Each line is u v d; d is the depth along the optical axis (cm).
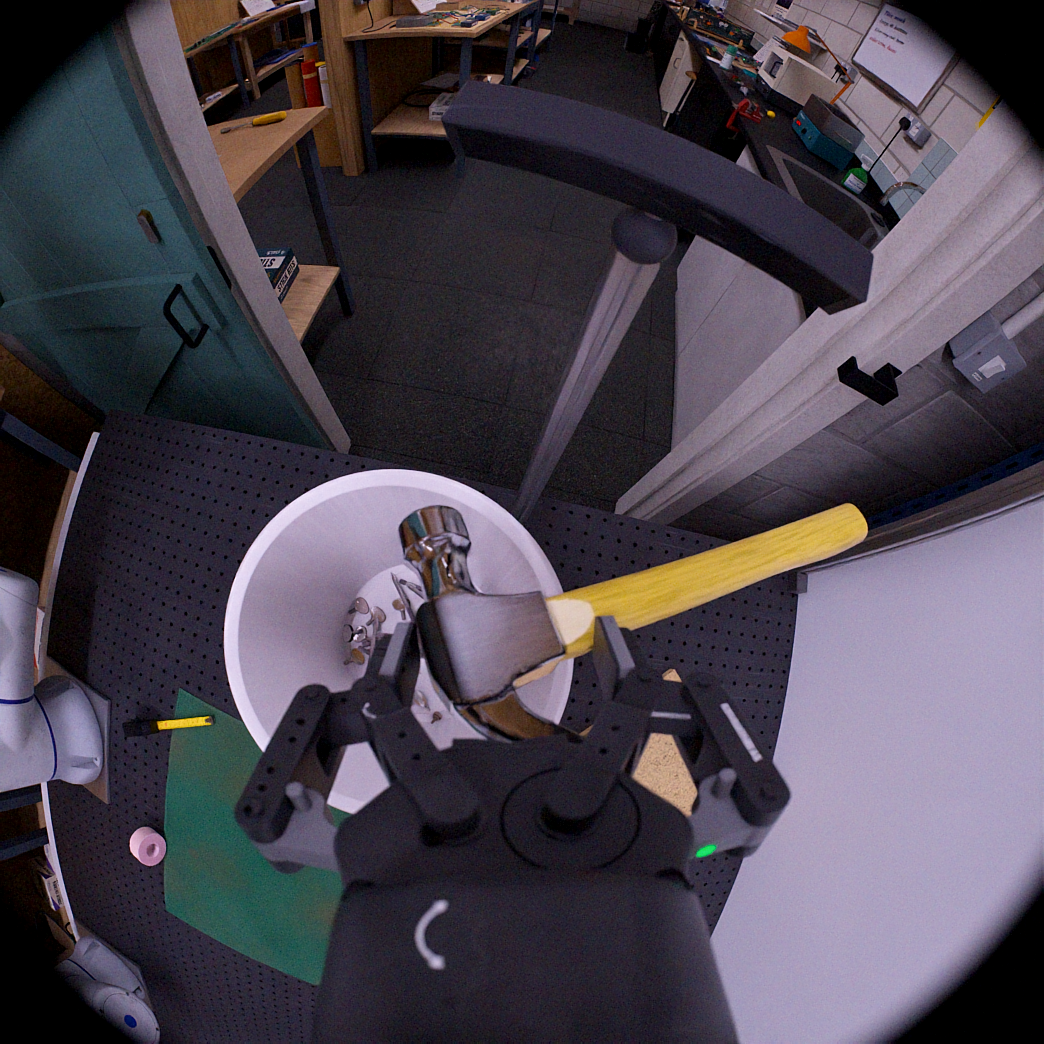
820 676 52.8
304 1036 32.3
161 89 19.6
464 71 119.8
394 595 57.5
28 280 35.6
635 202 13.4
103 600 51.2
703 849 8.0
